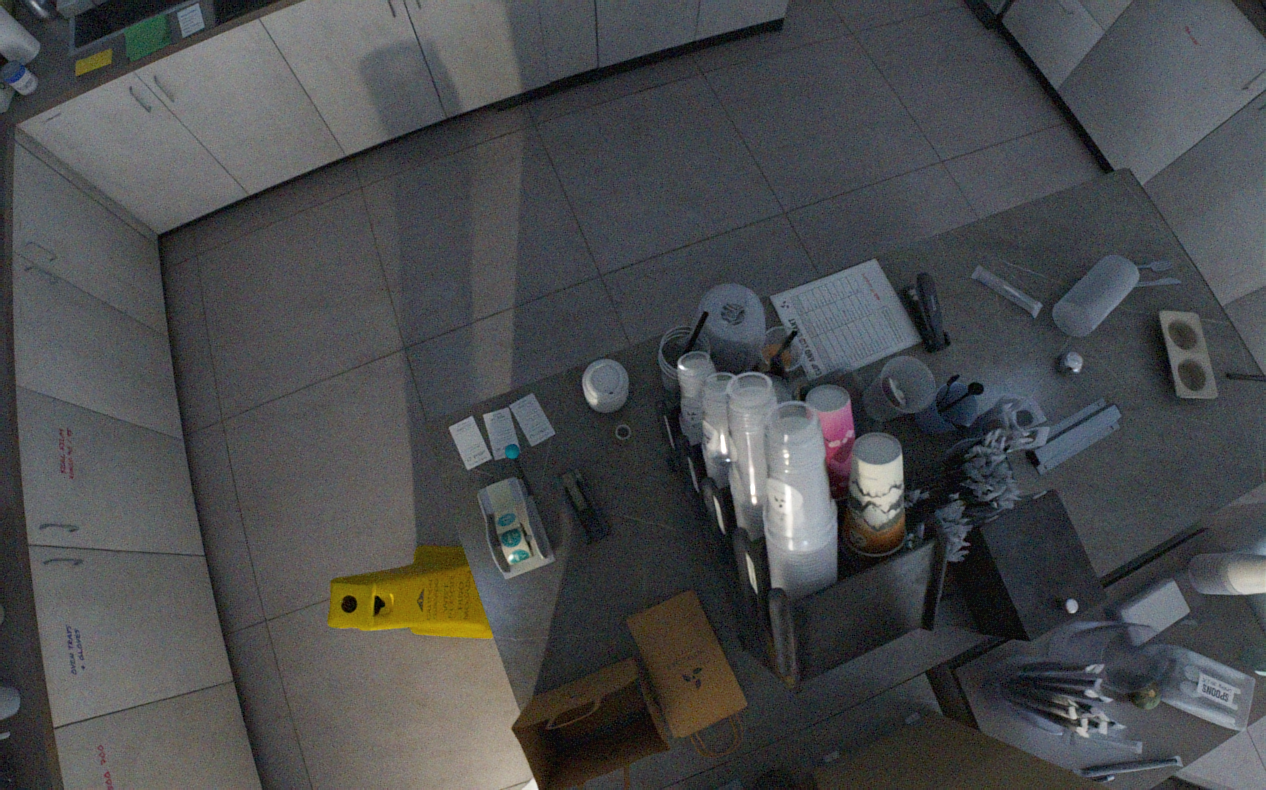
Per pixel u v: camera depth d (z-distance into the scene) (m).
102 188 2.150
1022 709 1.147
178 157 2.183
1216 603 1.177
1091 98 2.364
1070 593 1.035
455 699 2.034
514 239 2.510
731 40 2.760
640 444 1.334
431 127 2.686
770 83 2.688
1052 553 1.057
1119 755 1.106
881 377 1.313
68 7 1.799
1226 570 1.104
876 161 2.552
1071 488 1.259
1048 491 1.097
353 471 2.272
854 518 0.812
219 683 1.897
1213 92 1.878
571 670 1.211
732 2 2.495
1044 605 1.032
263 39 1.895
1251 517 1.295
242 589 2.163
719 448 0.975
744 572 0.912
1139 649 1.163
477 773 1.962
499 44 2.307
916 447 1.304
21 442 1.459
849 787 0.996
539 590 1.259
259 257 2.551
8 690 1.203
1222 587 1.118
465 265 2.487
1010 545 1.067
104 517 1.674
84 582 1.509
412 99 2.406
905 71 2.690
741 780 1.136
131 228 2.310
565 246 2.490
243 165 2.360
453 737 1.998
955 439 1.304
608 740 1.114
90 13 1.940
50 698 1.271
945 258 1.426
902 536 0.818
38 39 1.818
